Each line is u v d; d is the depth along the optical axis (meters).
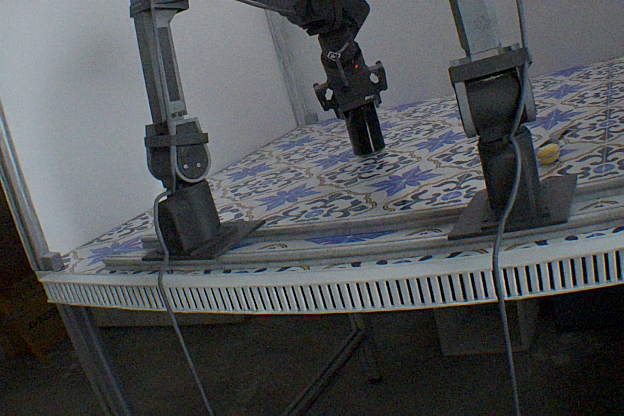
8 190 1.071
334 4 1.138
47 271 1.064
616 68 1.373
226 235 0.941
